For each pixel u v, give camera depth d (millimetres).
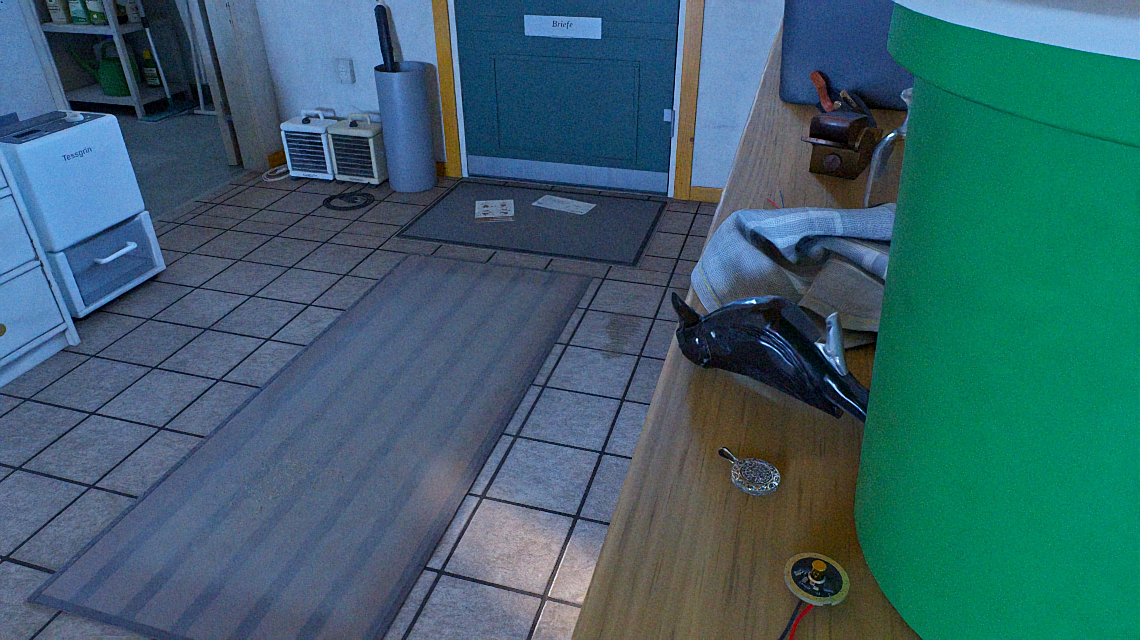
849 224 461
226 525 1500
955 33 166
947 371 204
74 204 2101
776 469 316
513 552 1440
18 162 1939
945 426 209
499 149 3114
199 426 1779
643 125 2895
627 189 3046
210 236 2720
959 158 184
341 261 2534
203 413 1822
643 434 341
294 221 2831
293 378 1937
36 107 2272
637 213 2854
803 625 253
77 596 1355
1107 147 148
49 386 1925
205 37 3086
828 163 617
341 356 2023
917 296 212
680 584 268
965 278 190
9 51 2172
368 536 1471
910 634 250
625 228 2735
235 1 2996
